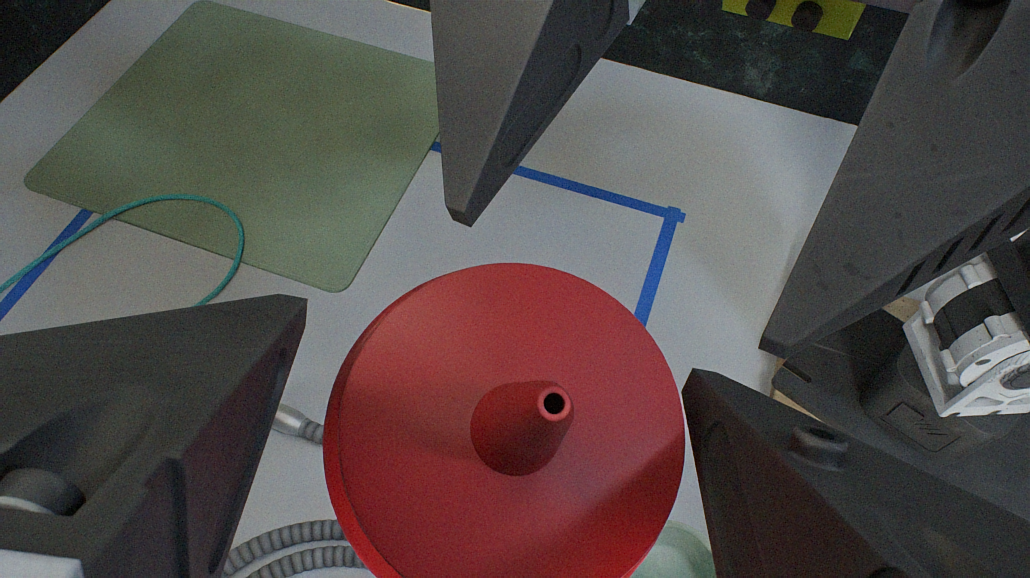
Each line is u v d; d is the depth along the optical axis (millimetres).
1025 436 576
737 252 697
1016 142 93
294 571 522
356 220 702
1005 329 436
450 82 126
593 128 781
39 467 53
